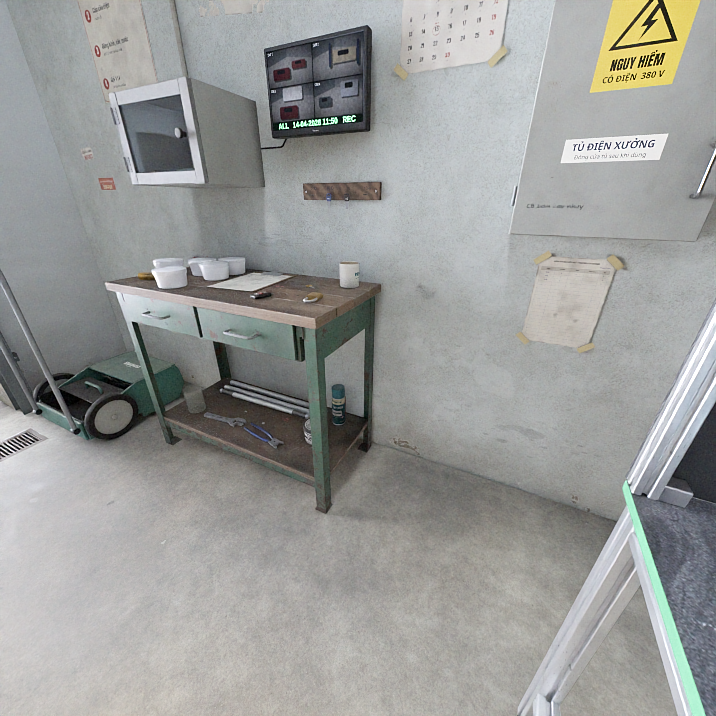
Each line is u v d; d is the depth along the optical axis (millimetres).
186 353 2156
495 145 994
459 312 1247
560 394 1203
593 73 732
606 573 499
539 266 1066
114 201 1868
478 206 1078
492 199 1053
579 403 1186
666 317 978
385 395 1564
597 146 776
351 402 1680
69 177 1961
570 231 865
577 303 1062
